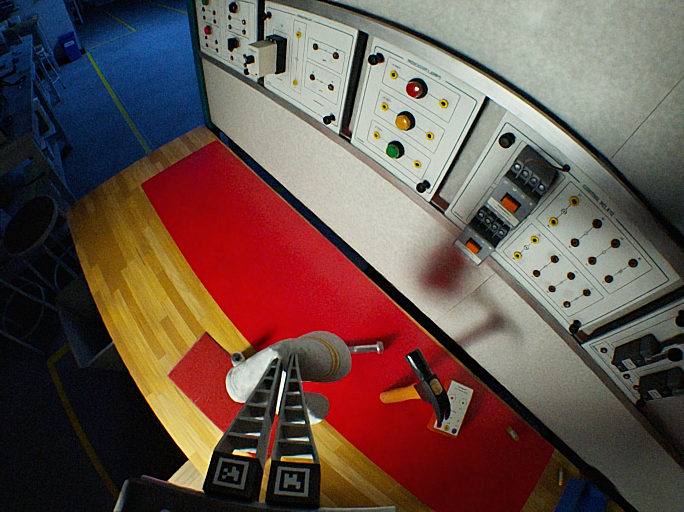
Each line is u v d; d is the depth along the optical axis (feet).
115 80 8.616
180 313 2.072
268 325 2.150
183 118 7.495
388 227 2.016
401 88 1.168
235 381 0.644
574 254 0.983
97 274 2.074
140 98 7.958
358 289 2.414
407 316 2.348
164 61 9.568
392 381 2.055
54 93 7.301
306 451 0.429
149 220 2.448
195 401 1.745
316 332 1.189
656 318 0.765
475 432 1.884
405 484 1.638
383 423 1.879
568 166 0.821
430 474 1.689
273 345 0.679
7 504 2.118
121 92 8.134
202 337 1.998
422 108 1.162
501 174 1.071
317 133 1.949
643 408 1.040
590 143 0.787
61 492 2.538
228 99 2.559
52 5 7.346
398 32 0.973
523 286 1.292
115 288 2.052
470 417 1.950
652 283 0.733
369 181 1.876
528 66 0.800
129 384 3.867
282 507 0.315
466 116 1.037
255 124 2.476
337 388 1.980
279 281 2.350
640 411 0.986
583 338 1.233
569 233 0.959
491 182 1.130
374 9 1.065
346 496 1.559
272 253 2.470
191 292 2.177
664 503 1.111
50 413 3.150
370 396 1.977
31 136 2.793
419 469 1.707
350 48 1.199
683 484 0.933
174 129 7.197
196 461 1.525
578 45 0.621
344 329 2.223
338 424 1.840
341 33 1.170
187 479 1.787
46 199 3.059
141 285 2.118
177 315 2.058
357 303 2.350
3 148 2.500
